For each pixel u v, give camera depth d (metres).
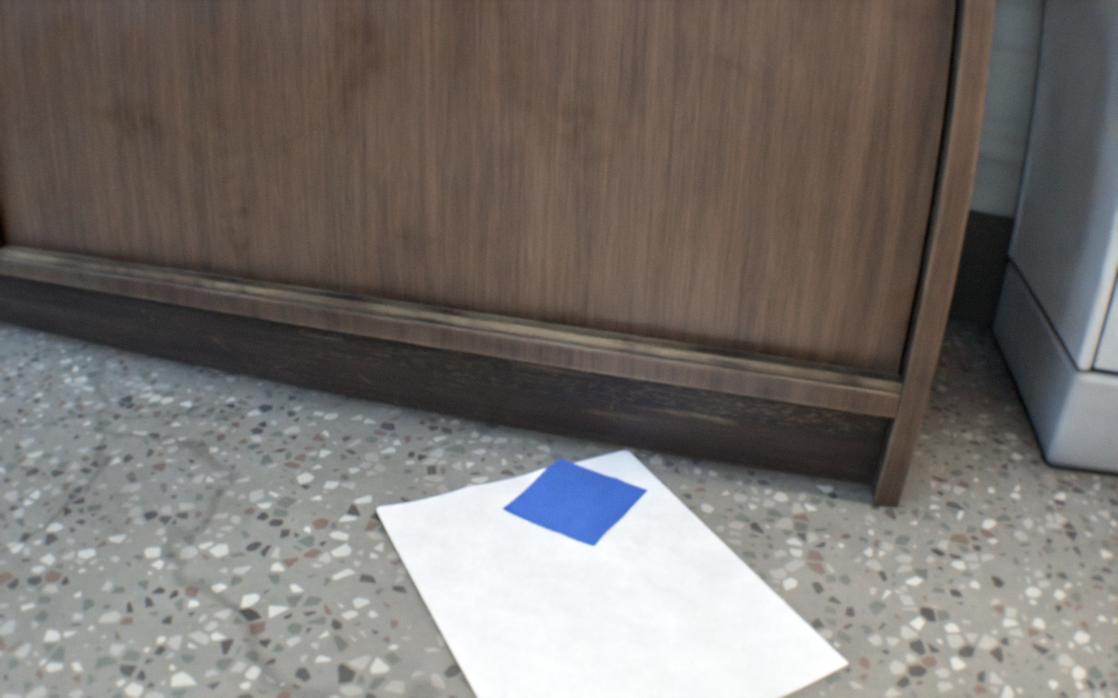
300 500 0.638
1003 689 0.456
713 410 0.684
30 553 0.549
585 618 0.533
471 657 0.499
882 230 0.579
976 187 0.916
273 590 0.544
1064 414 0.662
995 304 0.960
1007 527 0.610
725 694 0.470
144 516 0.604
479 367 0.730
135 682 0.454
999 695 0.452
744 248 0.616
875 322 0.608
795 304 0.621
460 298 0.700
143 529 0.590
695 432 0.696
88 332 0.861
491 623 0.527
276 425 0.734
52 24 0.709
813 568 0.577
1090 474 0.672
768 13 0.543
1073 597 0.527
